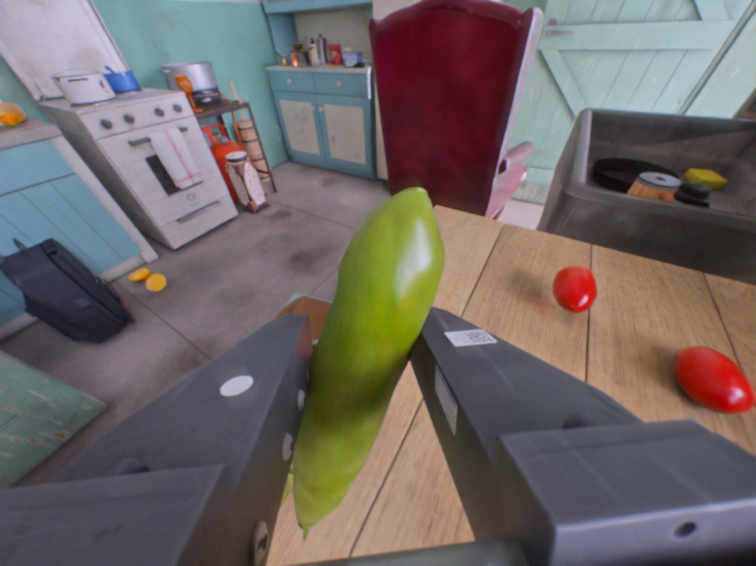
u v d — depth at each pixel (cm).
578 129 76.1
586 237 51.6
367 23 205.5
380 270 7.3
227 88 214.1
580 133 71.8
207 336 125.0
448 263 40.7
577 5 134.4
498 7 70.6
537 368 6.8
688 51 126.0
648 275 37.2
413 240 7.2
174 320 132.9
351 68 195.0
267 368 7.3
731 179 78.9
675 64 130.3
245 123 218.3
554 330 31.2
